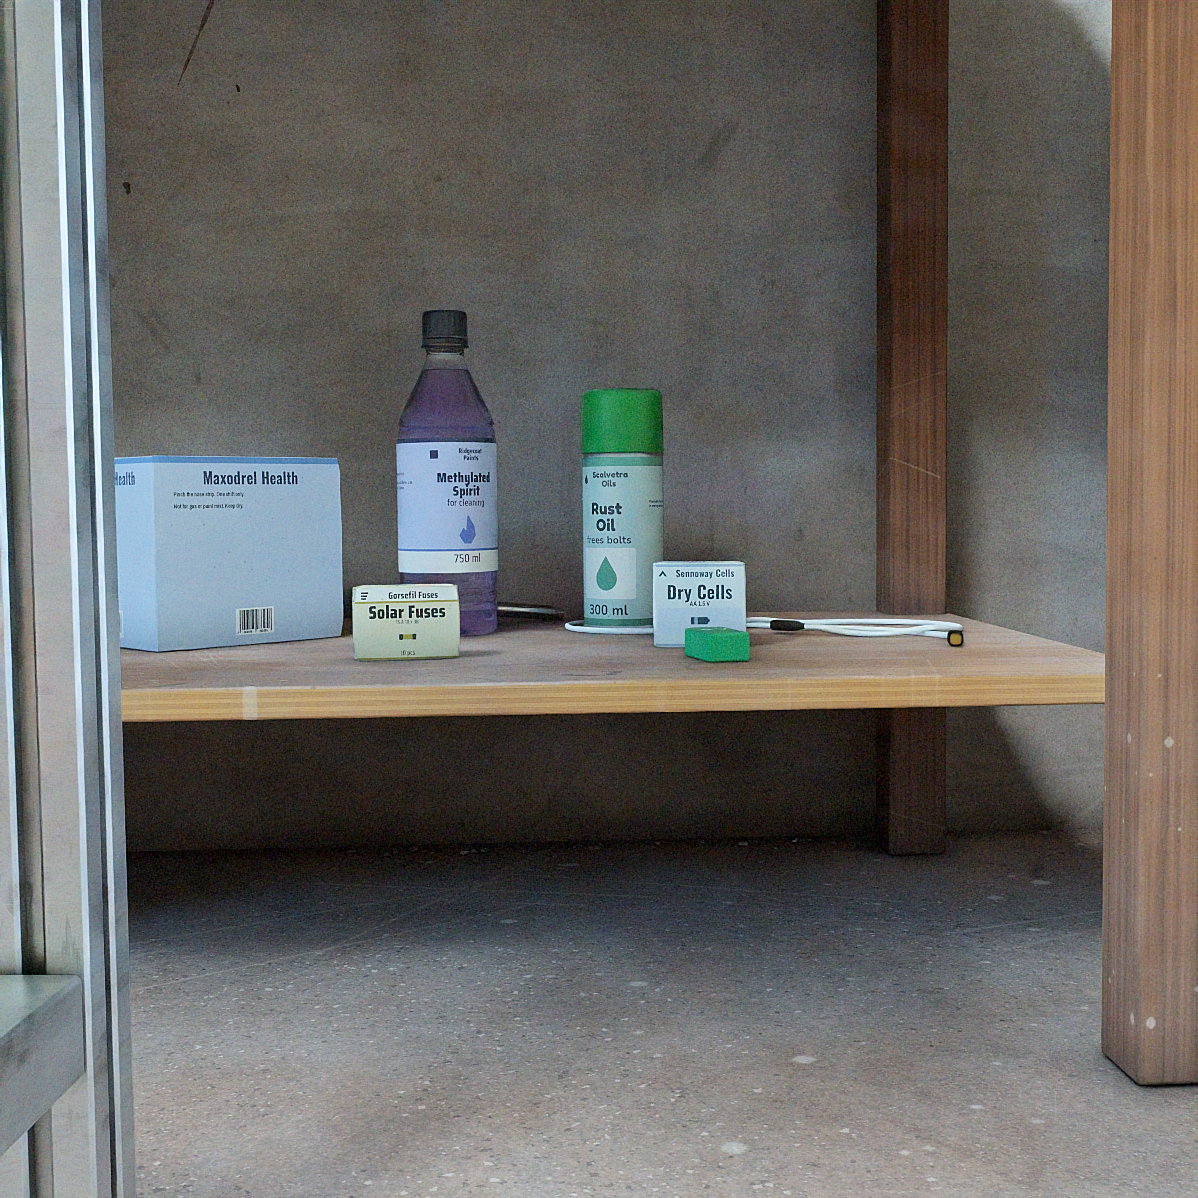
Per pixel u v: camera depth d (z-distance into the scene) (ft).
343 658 3.052
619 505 3.542
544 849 4.180
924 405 3.975
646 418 3.547
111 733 1.753
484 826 4.237
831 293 4.208
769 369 4.212
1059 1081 2.498
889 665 2.828
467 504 3.477
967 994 2.932
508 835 4.242
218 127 4.079
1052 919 3.441
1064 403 4.267
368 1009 2.885
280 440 4.142
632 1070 2.561
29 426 1.643
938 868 3.920
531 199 4.140
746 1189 2.119
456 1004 2.908
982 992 2.942
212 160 4.084
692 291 4.183
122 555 3.280
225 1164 2.215
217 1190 2.133
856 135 4.183
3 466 1.651
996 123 4.205
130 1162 1.804
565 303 4.164
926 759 4.032
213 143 4.081
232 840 4.195
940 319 3.964
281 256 4.109
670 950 3.241
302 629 3.448
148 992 2.999
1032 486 4.276
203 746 4.175
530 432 4.181
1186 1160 2.200
